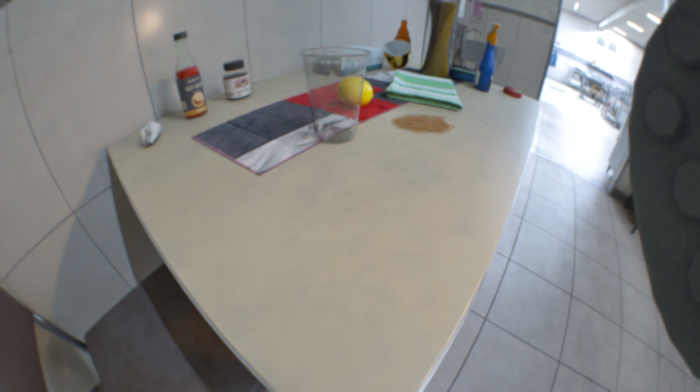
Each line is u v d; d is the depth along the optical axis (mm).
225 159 343
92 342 380
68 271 433
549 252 1225
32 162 272
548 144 2326
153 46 401
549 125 2849
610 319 898
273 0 559
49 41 183
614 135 3436
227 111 490
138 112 460
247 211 266
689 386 440
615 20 3080
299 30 690
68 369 459
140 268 641
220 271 211
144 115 477
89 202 441
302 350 168
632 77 5149
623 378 668
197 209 267
